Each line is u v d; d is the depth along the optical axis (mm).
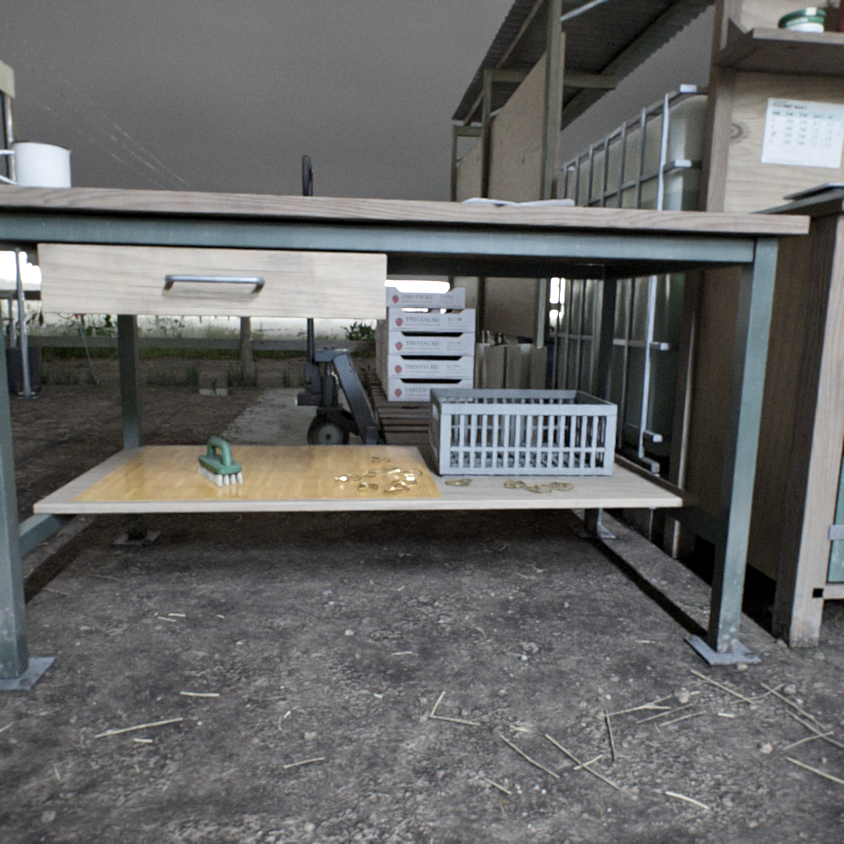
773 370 1392
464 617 1415
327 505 1319
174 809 859
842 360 1224
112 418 3804
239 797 882
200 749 975
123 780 908
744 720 1074
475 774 934
